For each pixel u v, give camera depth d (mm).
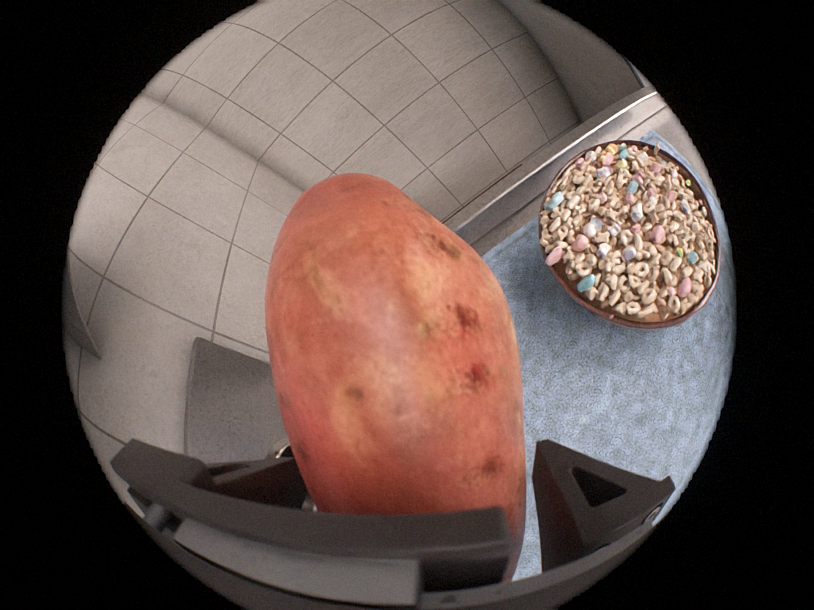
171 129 498
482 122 814
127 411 228
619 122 214
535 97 753
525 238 271
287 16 436
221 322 420
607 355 189
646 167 144
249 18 385
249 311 478
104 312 251
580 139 234
